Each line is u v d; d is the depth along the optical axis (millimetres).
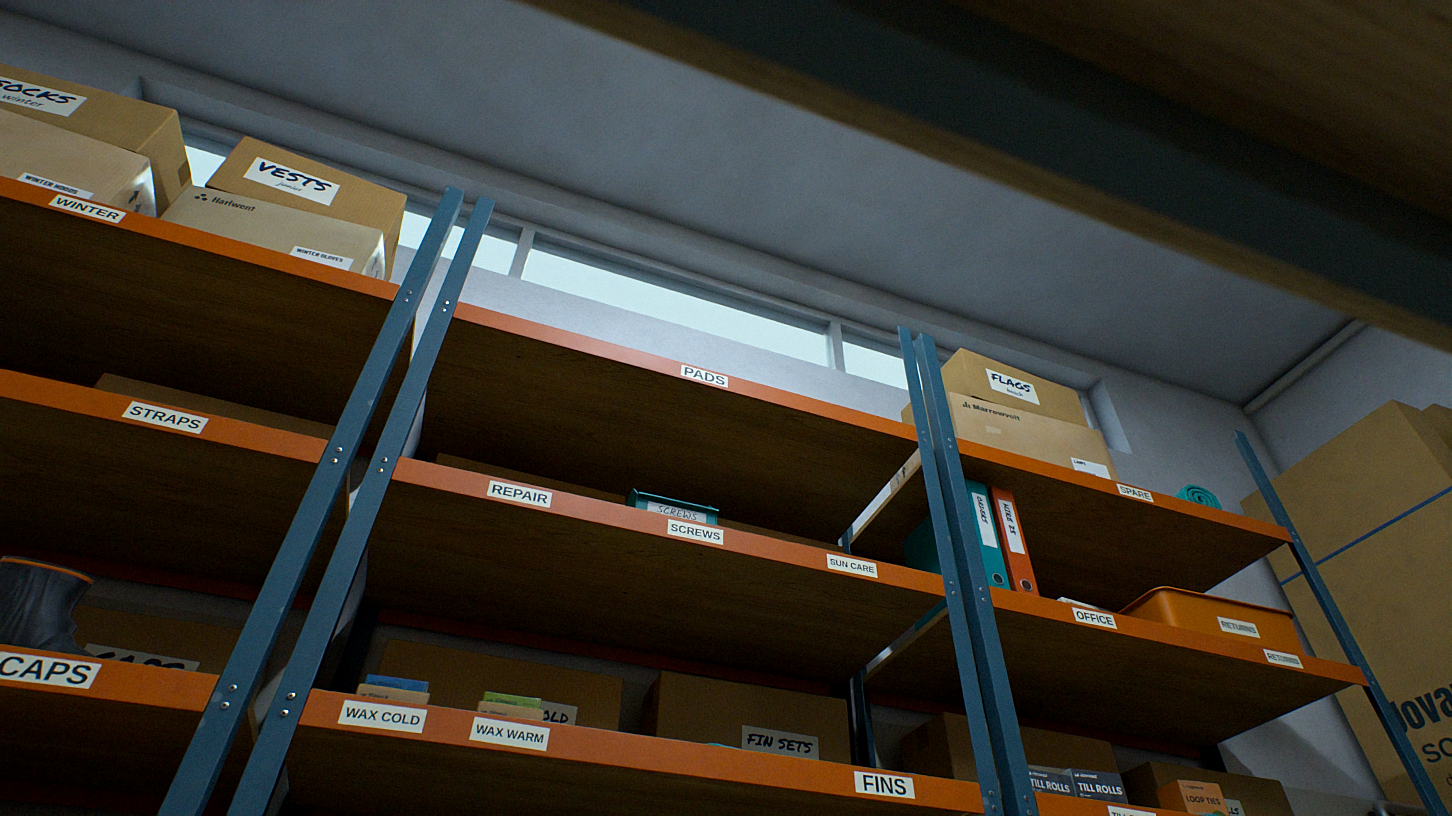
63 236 1395
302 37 2341
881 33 234
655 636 1691
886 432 1734
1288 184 281
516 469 1881
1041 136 258
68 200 1342
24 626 1045
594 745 1098
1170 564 2181
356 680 1516
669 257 2790
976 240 2862
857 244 2877
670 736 1494
